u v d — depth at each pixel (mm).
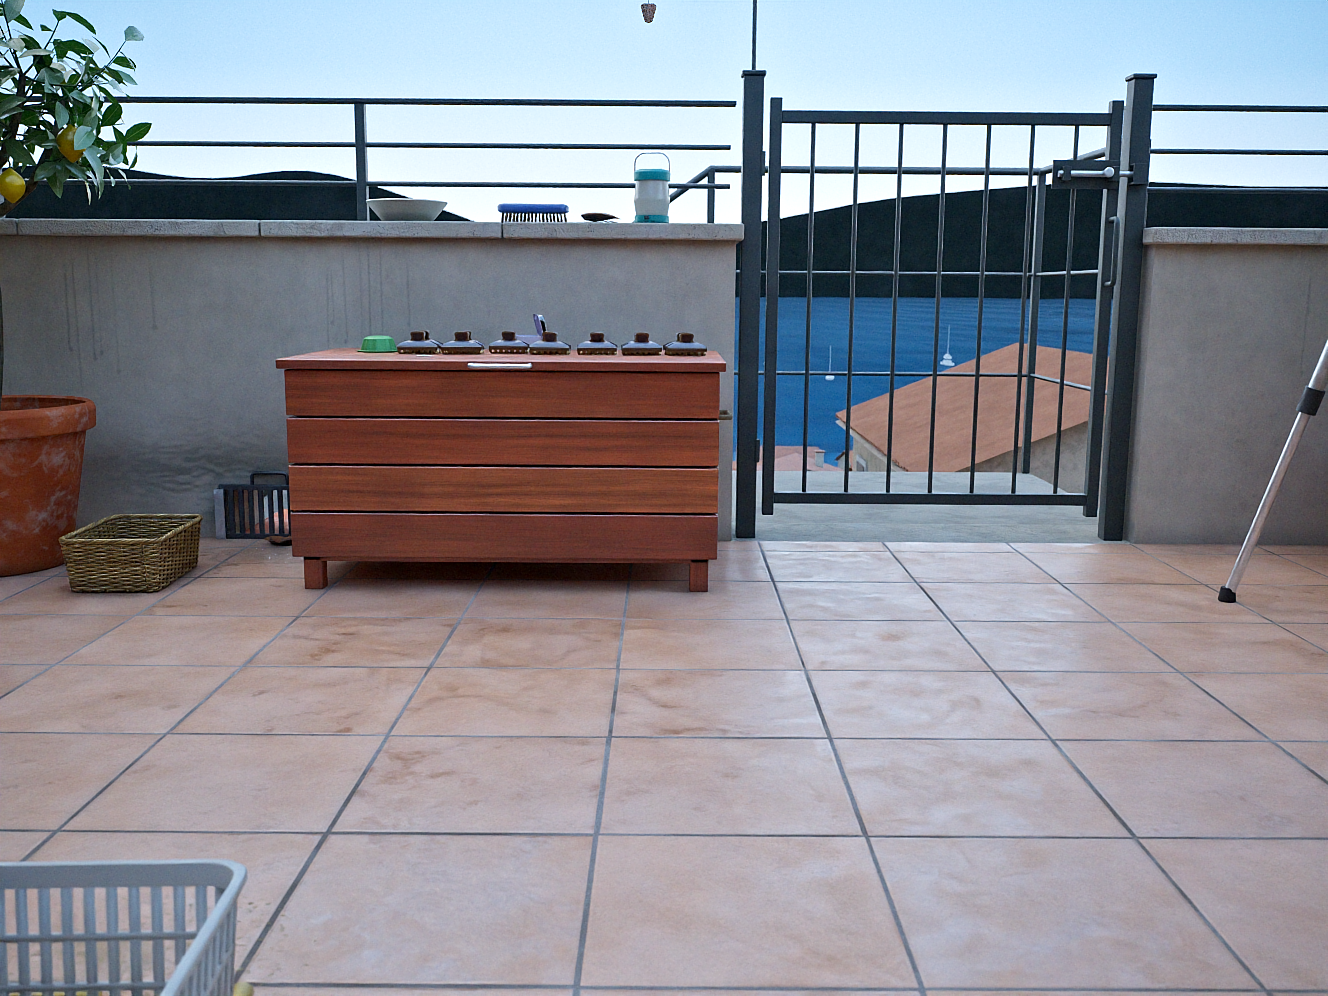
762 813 1504
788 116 3012
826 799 1547
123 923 1232
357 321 3046
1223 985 1136
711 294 3036
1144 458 3105
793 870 1357
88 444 3097
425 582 2672
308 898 1286
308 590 2594
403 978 1138
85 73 2580
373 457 2538
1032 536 3227
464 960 1170
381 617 2386
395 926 1231
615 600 2530
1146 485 3116
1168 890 1317
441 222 2979
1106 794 1568
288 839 1423
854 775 1624
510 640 2236
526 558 2592
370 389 2515
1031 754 1703
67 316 3044
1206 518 3131
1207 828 1470
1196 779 1619
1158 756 1698
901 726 1809
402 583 2662
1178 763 1674
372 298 3037
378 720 1817
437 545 2569
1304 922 1251
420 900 1284
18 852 1384
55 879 930
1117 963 1172
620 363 2490
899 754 1699
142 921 1236
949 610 2470
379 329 3050
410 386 2514
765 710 1874
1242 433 3095
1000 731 1791
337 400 2518
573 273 3027
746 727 1800
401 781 1593
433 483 2547
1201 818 1498
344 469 2542
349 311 3042
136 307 3040
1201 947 1202
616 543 2569
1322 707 1905
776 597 2565
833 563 2889
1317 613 2467
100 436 3093
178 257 3020
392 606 2469
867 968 1161
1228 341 3056
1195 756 1699
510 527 2563
